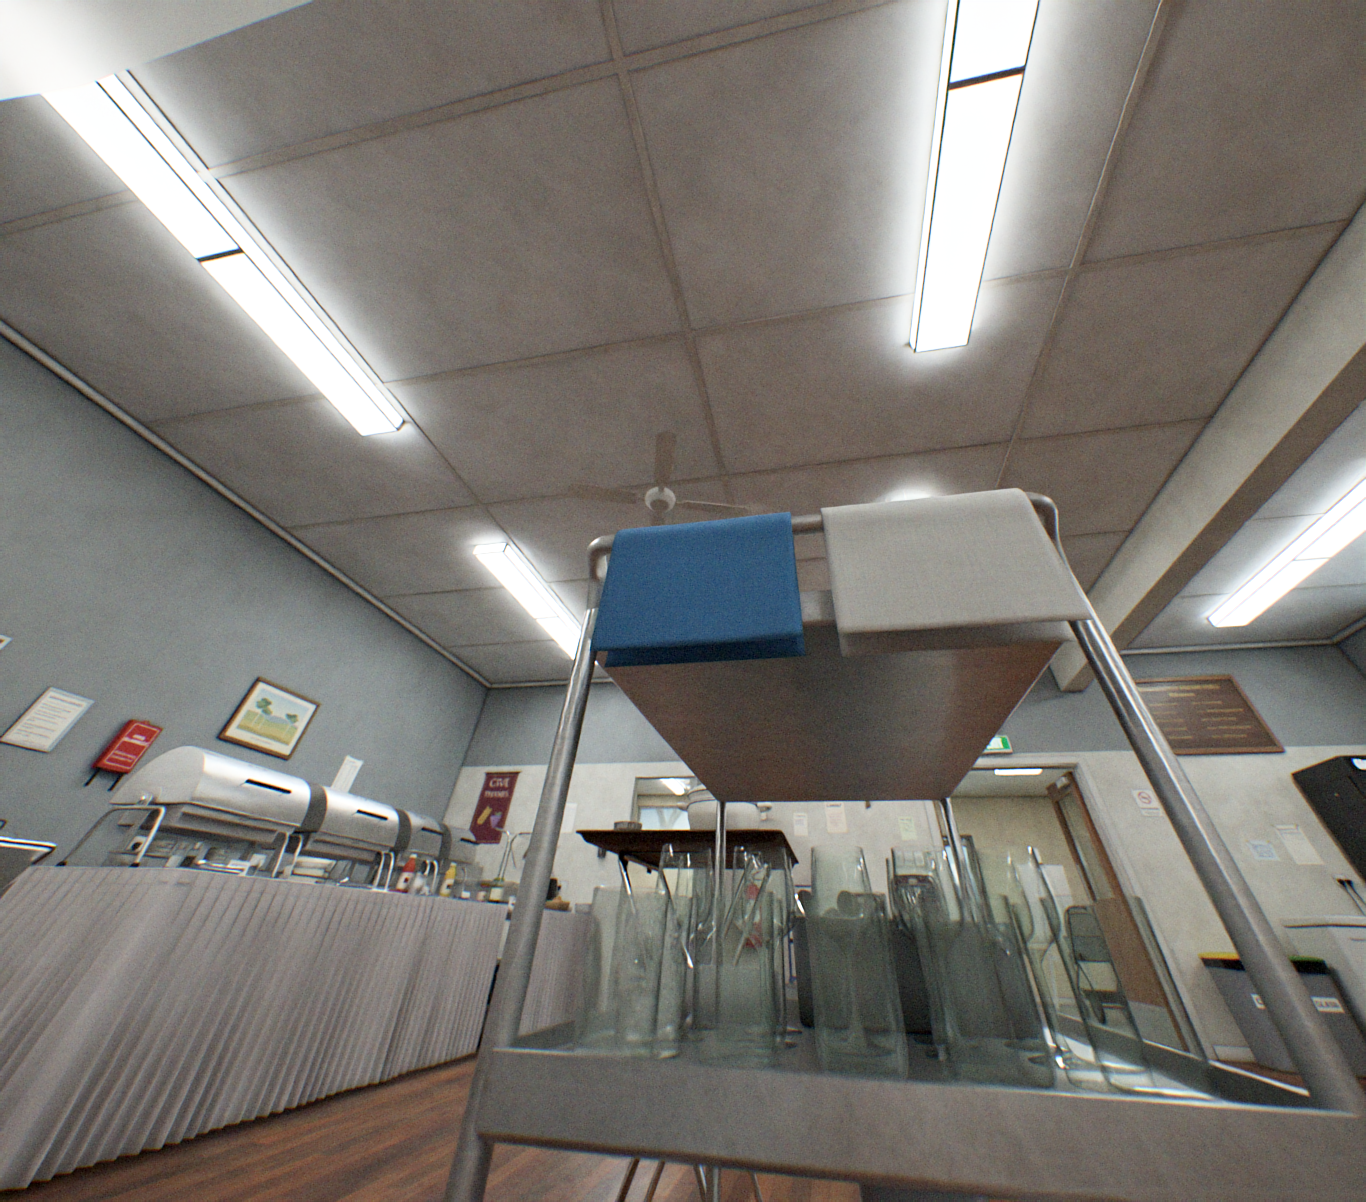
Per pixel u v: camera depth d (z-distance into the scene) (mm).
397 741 5381
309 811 2657
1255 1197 250
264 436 3553
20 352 2999
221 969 1872
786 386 3116
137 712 3346
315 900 2245
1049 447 3436
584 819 5604
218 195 2382
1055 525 505
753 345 2907
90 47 520
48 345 3034
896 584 436
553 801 445
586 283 2657
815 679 619
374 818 2926
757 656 458
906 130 2121
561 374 3093
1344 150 2133
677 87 2034
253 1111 1898
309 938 2199
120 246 2575
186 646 3647
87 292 2769
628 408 3279
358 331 2907
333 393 3130
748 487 3820
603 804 5673
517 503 4023
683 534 525
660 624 454
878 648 442
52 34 440
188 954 1790
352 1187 1451
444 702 6123
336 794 2774
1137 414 3206
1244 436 2993
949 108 1986
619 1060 325
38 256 2625
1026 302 2671
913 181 2262
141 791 2135
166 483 3631
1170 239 2417
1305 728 4906
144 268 2659
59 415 3132
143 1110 1630
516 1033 354
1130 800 4789
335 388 3100
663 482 3257
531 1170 1593
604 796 5729
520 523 4232
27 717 2873
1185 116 2061
